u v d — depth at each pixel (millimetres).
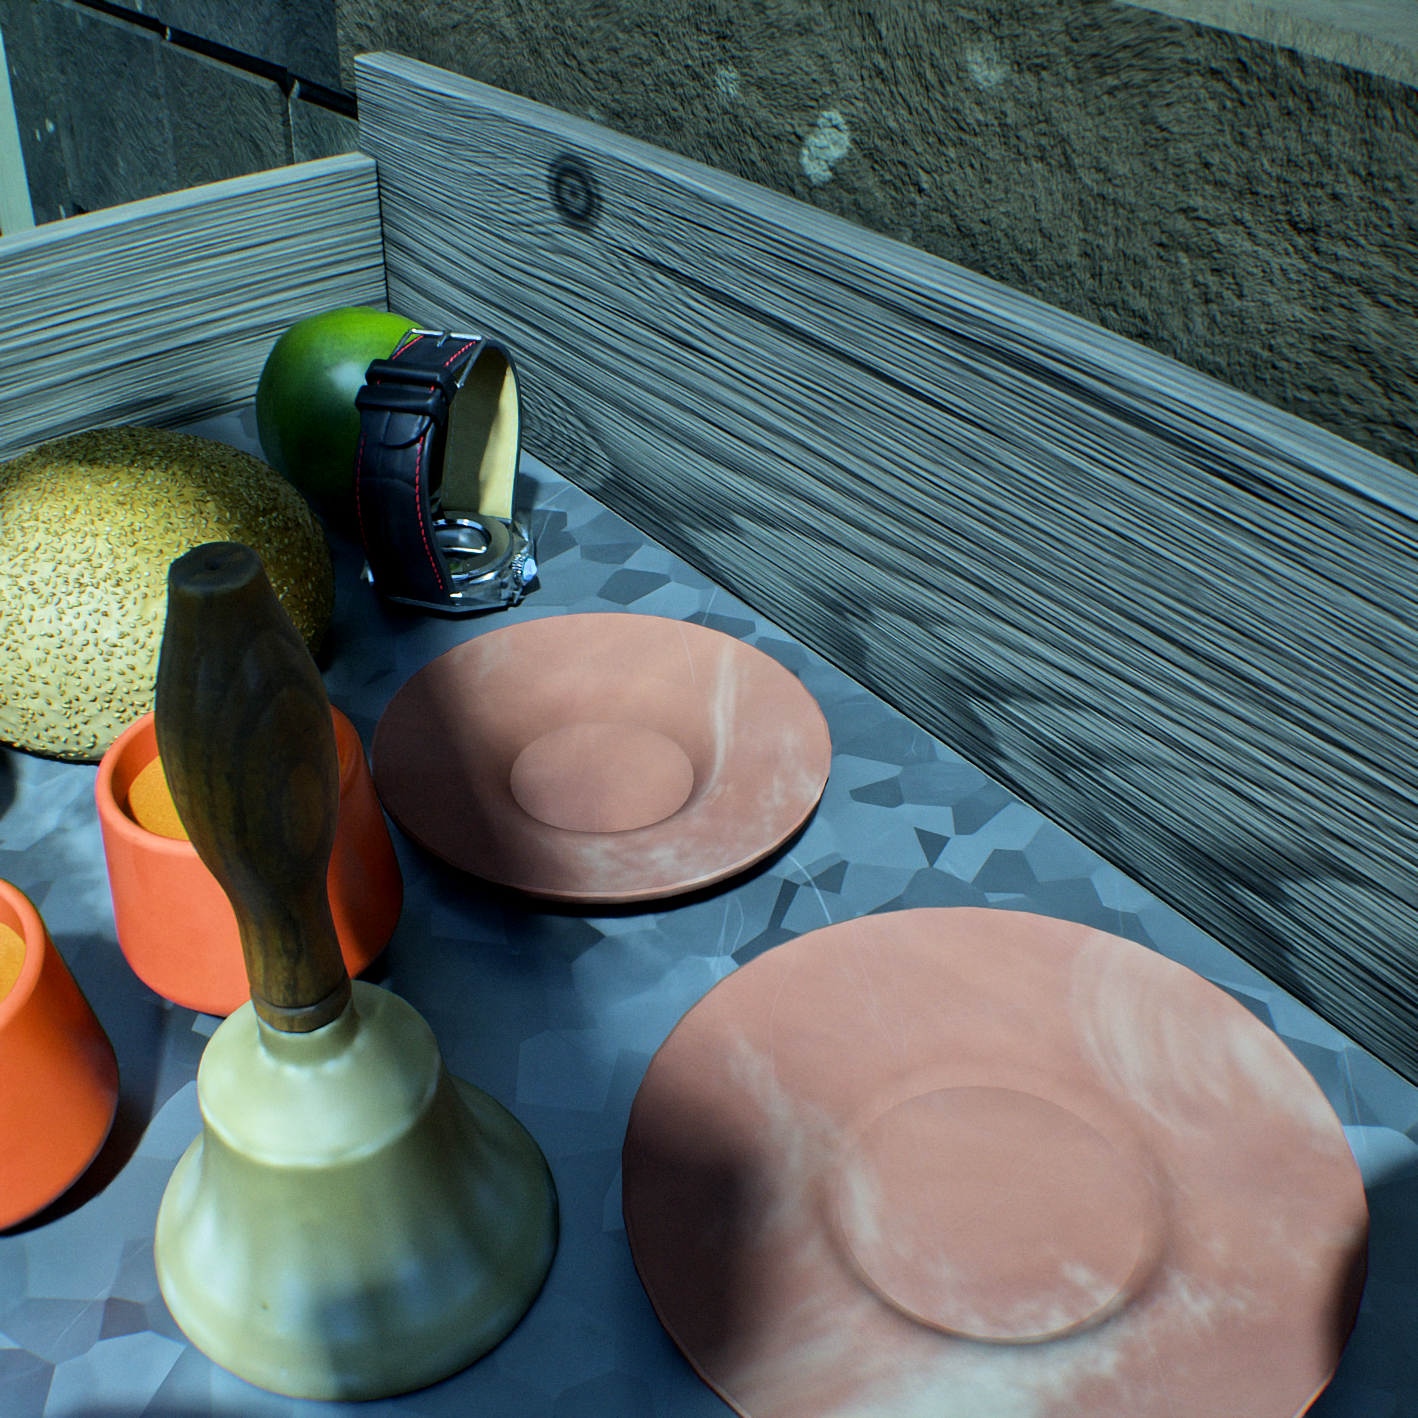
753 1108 304
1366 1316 277
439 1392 267
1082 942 339
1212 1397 248
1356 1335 274
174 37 843
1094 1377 255
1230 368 316
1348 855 321
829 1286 272
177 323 558
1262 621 318
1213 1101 304
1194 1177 291
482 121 500
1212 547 322
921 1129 312
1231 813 346
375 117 563
